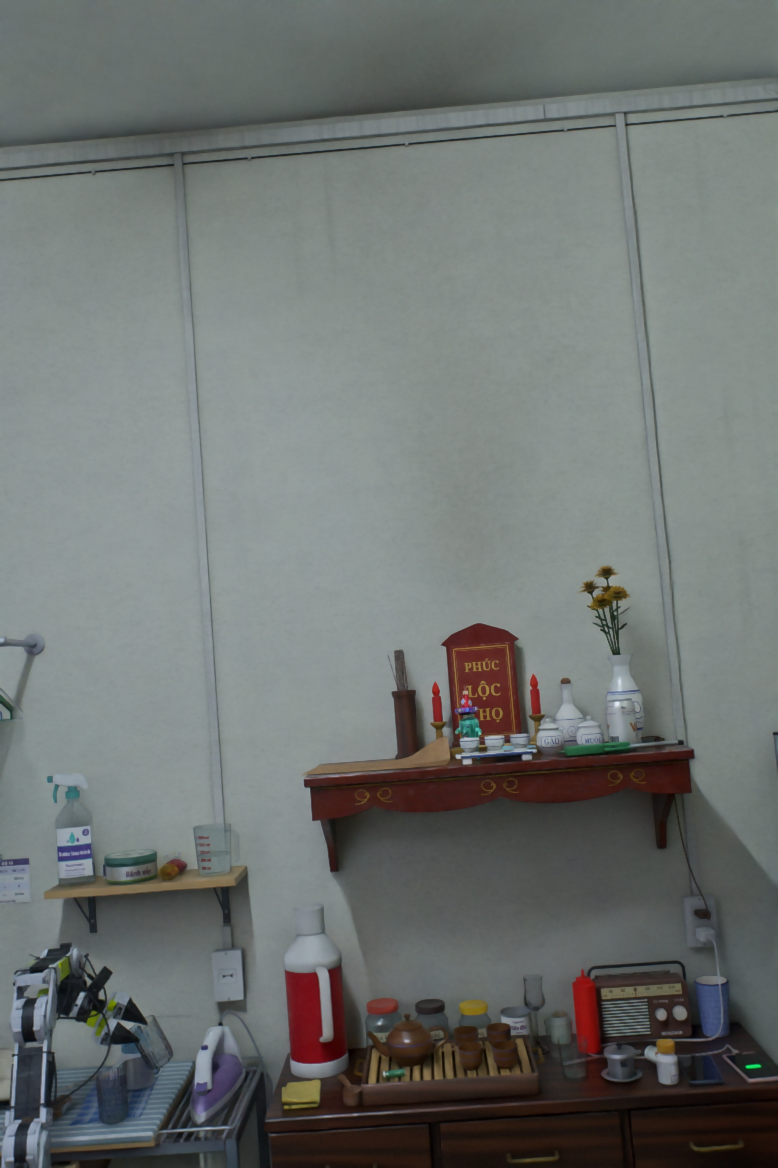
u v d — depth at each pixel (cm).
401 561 281.4
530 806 275.3
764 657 276.3
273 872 276.1
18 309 290.2
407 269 287.6
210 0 237.9
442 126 288.5
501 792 240.5
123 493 285.3
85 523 285.0
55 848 278.4
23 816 279.3
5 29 242.5
